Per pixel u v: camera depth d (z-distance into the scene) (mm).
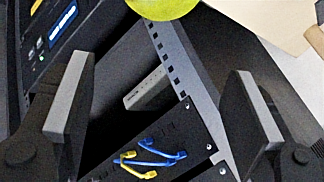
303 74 723
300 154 66
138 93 565
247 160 77
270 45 788
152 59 542
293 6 477
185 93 365
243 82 94
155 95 592
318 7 346
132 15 594
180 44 394
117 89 552
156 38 417
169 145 348
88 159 639
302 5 496
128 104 568
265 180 69
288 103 552
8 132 507
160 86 573
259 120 78
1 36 690
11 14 720
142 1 175
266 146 72
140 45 486
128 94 576
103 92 530
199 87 359
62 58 555
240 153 83
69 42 535
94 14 525
